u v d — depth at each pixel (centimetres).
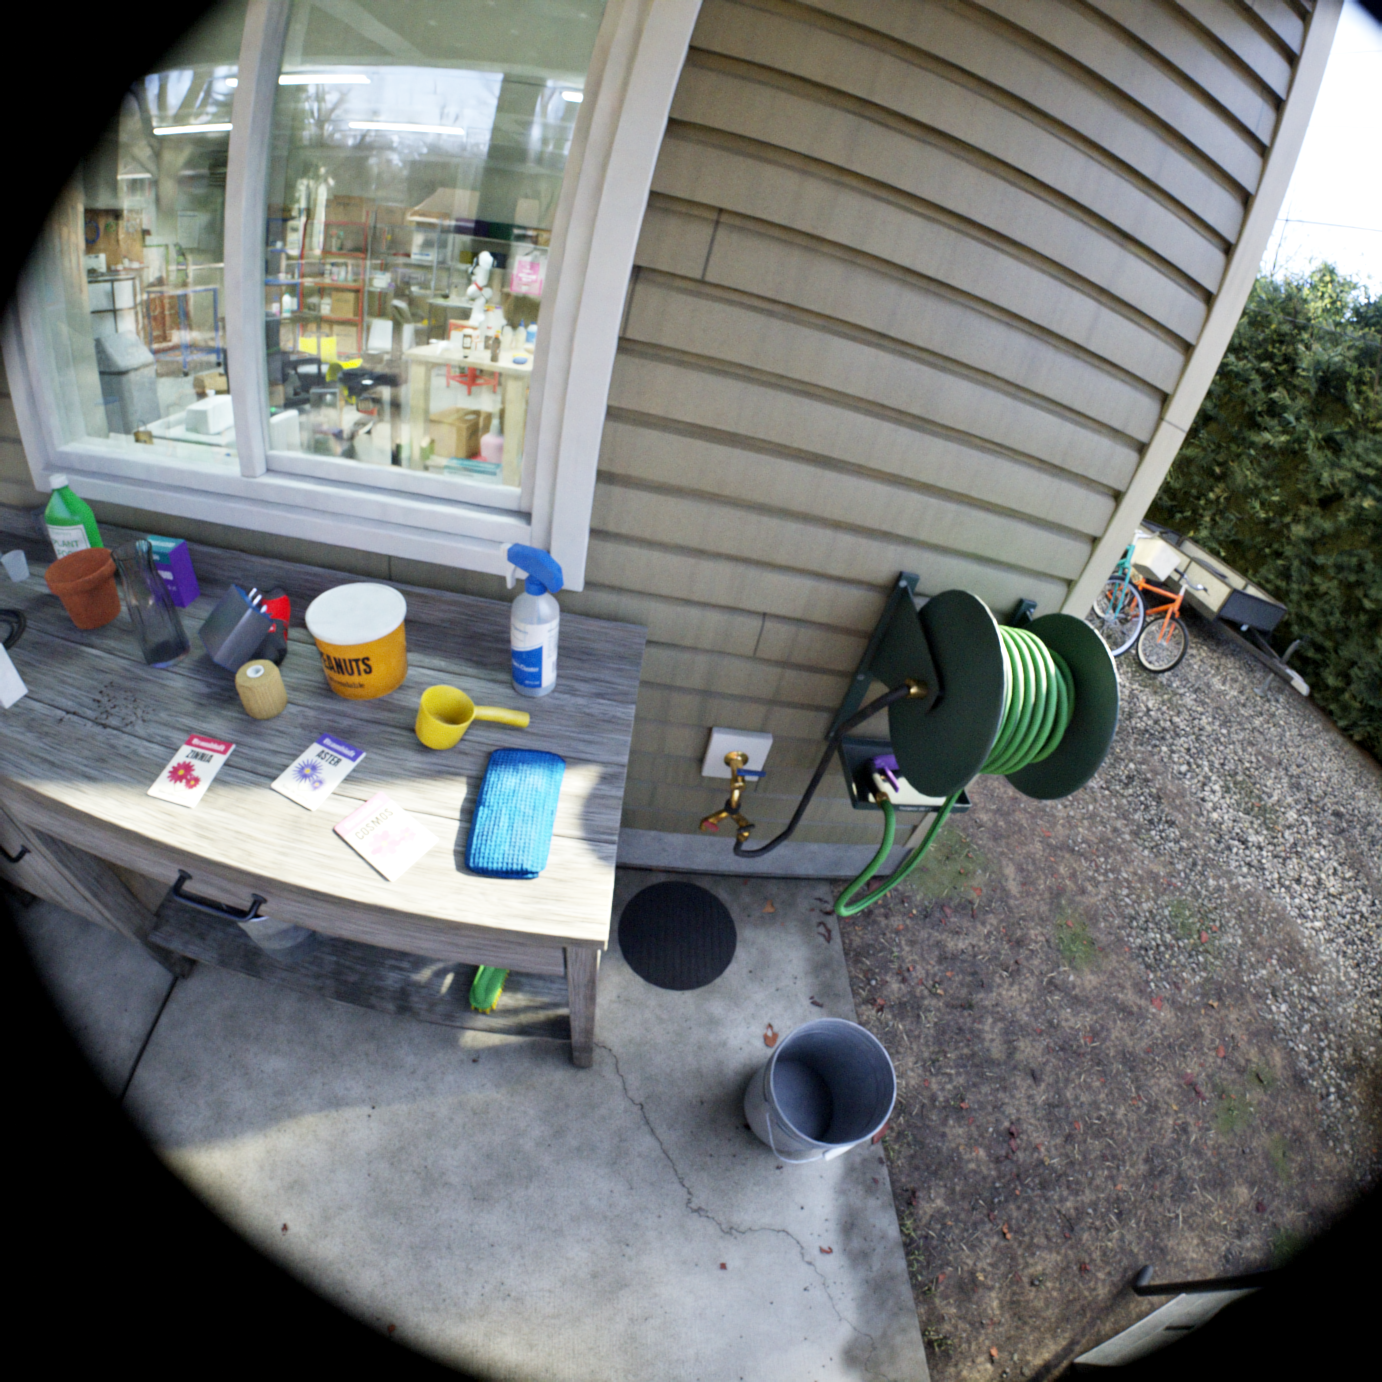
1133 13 49.8
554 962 60.1
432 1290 47.9
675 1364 48.5
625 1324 53.4
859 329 79.2
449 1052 89.5
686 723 117.8
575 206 63.4
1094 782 245.2
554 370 76.0
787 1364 51.4
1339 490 426.2
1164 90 56.8
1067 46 53.6
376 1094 75.3
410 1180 63.9
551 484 86.0
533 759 71.3
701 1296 61.3
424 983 86.3
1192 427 678.7
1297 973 157.3
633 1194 76.7
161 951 66.6
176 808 44.0
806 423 85.1
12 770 33.2
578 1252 63.4
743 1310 60.1
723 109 57.8
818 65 55.3
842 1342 56.3
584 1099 91.4
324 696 67.9
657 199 65.2
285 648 67.9
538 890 57.1
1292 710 423.8
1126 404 88.6
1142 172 65.0
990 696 74.6
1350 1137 91.5
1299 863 224.8
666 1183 80.4
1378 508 392.8
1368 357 431.4
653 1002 116.4
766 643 108.6
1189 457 667.8
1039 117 61.7
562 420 80.5
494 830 59.8
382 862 51.8
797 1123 98.1
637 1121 90.6
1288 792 288.0
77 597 51.4
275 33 39.8
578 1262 61.7
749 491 90.2
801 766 130.6
